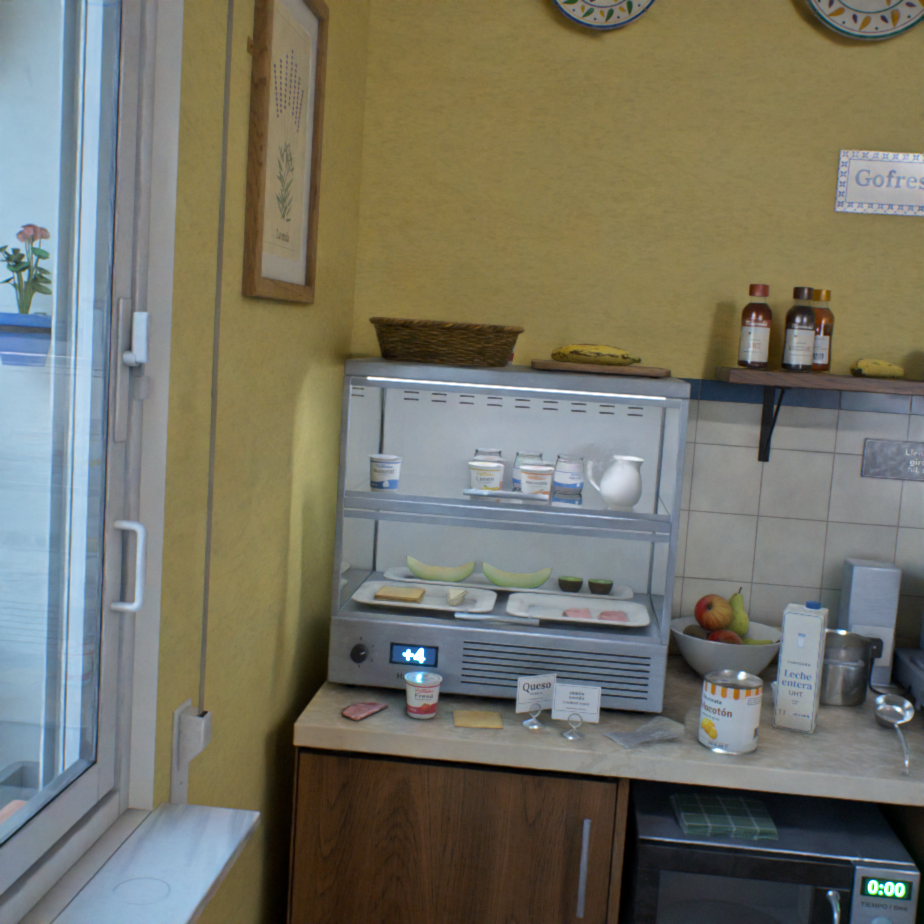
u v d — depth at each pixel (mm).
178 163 1439
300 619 2329
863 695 2328
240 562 1857
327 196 2285
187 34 1437
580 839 2011
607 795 1999
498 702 2193
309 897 2068
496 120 2568
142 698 1509
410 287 2622
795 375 2330
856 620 2466
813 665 2115
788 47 2497
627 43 2527
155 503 1481
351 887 2058
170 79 1425
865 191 2506
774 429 2575
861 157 2500
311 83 2045
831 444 2567
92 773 1407
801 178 2521
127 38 1345
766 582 2610
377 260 2623
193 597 1629
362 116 2574
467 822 2027
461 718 2080
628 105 2539
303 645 2376
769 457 2582
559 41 2539
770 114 2514
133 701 1510
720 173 2536
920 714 2292
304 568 2331
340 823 2048
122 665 1469
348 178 2474
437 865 2040
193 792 1698
